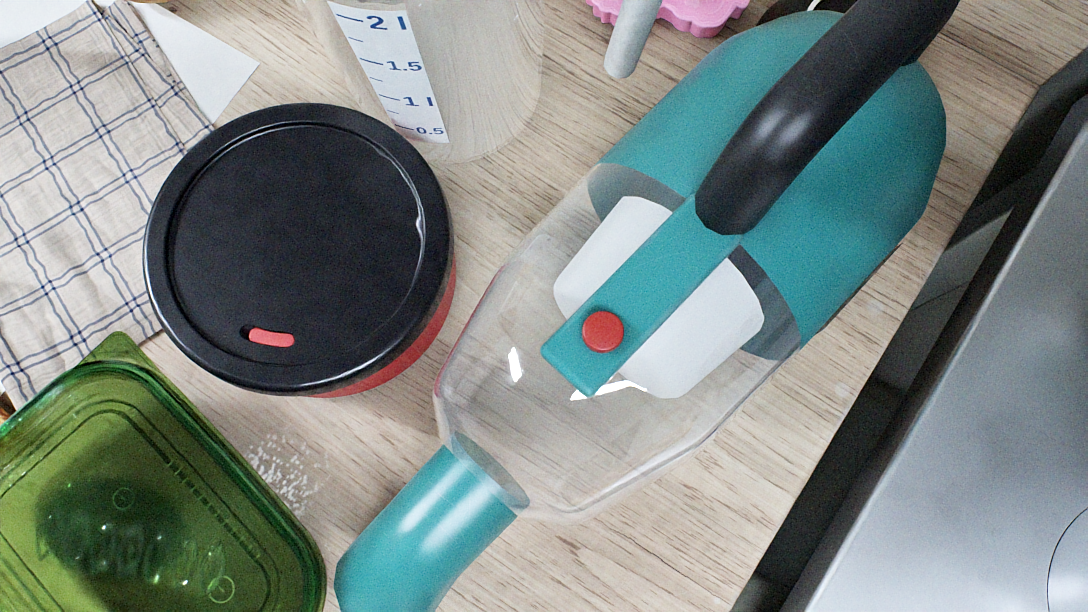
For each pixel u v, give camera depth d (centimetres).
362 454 42.7
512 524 41.8
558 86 47.5
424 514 33.4
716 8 46.8
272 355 36.5
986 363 41.3
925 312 86.6
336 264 37.5
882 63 26.9
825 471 108.5
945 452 40.3
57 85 47.6
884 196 33.0
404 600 34.4
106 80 47.6
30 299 44.5
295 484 42.4
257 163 38.7
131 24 48.6
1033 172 51.8
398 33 31.8
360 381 39.4
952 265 61.8
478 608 40.8
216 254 37.7
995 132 46.4
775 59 33.5
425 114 39.4
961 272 61.9
